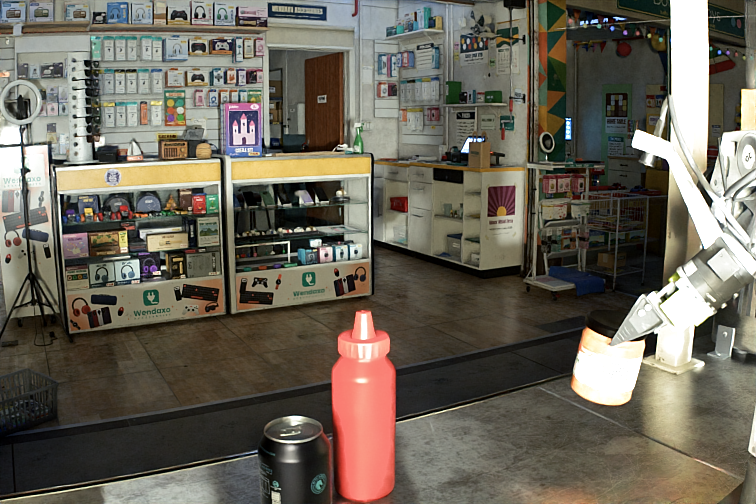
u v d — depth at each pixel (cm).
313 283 479.8
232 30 622.9
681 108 86.6
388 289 529.6
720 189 57.8
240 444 267.9
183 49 594.4
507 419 77.7
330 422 290.1
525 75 553.0
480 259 557.6
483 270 563.4
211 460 77.8
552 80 533.6
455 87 627.5
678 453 66.7
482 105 584.6
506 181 558.5
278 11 652.9
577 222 554.5
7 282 410.2
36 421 275.6
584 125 992.2
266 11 625.3
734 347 95.1
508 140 581.3
